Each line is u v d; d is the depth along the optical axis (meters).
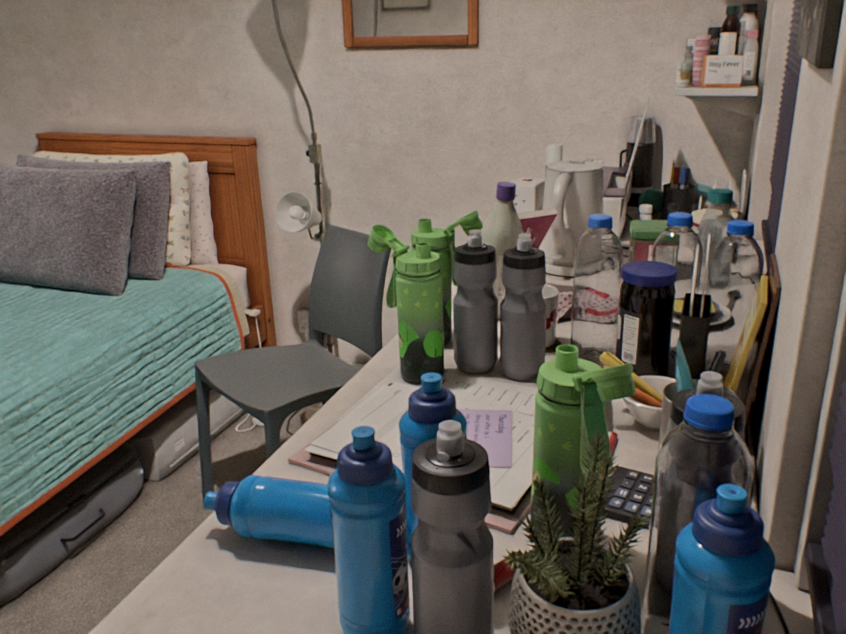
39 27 2.983
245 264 2.932
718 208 1.763
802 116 0.909
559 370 0.797
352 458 0.667
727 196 1.551
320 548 0.864
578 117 2.387
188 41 2.775
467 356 1.256
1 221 2.576
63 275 2.485
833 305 0.708
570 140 2.419
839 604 0.643
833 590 0.677
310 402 2.021
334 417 1.149
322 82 2.647
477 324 1.232
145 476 2.525
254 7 2.641
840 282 0.699
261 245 2.898
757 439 1.046
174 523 2.297
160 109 2.917
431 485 0.626
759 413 1.057
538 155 2.471
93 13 2.876
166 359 2.392
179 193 2.715
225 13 2.687
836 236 0.687
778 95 1.842
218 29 2.717
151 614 0.775
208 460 2.325
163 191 2.595
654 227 1.660
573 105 2.380
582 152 2.419
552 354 1.335
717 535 0.562
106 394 2.162
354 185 2.738
